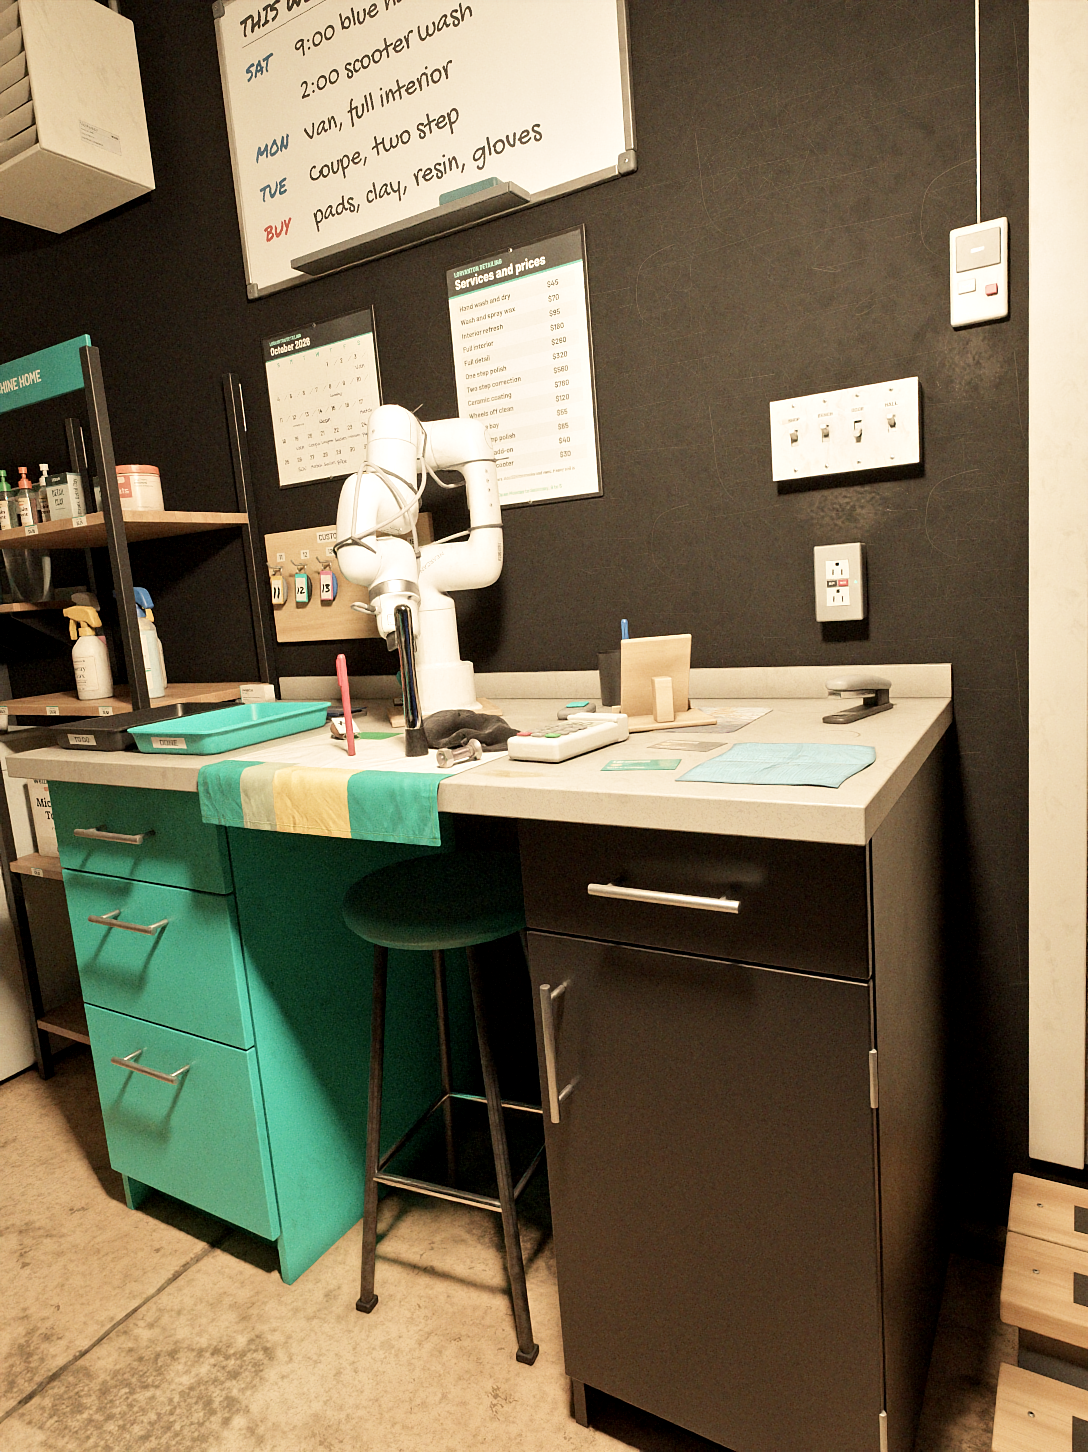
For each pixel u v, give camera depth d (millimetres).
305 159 1753
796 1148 939
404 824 1056
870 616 1365
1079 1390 1091
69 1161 1866
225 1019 1412
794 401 1335
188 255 1975
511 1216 1292
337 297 1784
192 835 1377
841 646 1395
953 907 1374
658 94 1397
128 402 2160
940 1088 1314
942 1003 1327
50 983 2270
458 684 1516
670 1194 1031
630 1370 1106
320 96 1710
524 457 1620
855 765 929
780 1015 923
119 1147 1644
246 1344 1367
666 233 1427
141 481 1823
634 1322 1090
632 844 979
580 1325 1136
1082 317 1150
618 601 1579
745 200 1357
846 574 1327
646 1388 1098
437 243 1645
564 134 1474
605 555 1577
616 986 1021
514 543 1669
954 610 1304
